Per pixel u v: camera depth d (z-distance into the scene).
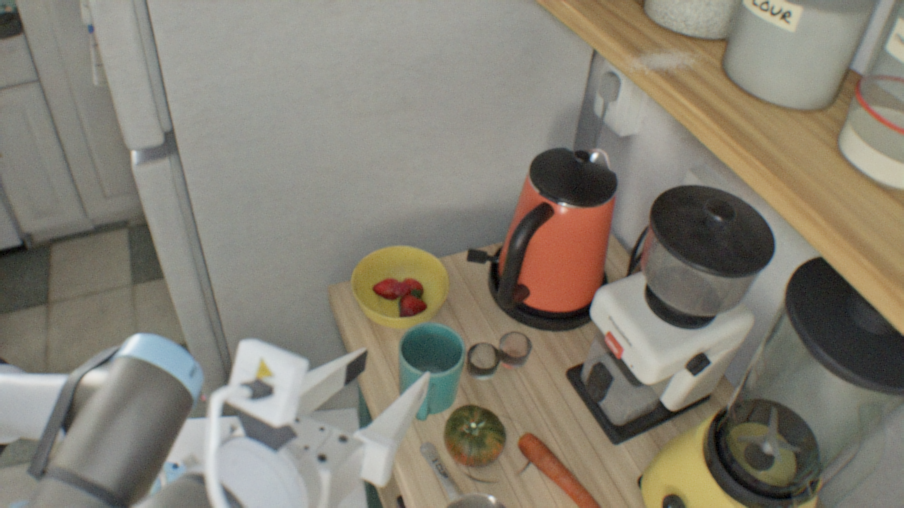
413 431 0.811
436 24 0.858
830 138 0.500
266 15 0.776
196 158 0.872
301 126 0.894
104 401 0.382
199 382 0.430
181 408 0.407
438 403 0.807
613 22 0.654
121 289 2.197
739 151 0.491
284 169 0.930
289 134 0.896
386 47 0.857
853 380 0.430
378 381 0.870
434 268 0.970
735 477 0.591
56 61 1.906
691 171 0.835
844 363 0.436
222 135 0.863
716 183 0.816
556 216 0.829
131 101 0.789
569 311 0.915
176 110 0.817
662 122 0.924
